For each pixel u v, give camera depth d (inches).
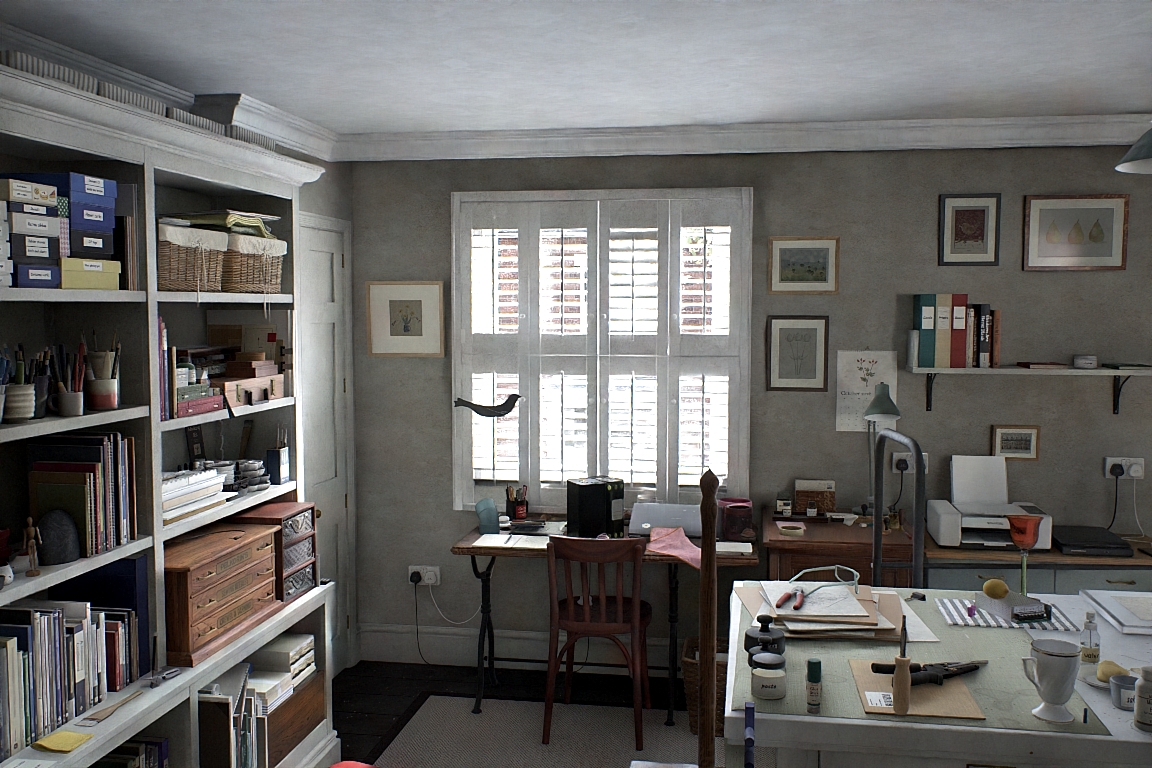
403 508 198.06
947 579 165.12
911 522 183.59
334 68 129.21
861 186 181.08
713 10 103.61
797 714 77.18
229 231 134.16
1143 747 72.56
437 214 193.17
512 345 190.94
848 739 75.71
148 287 112.11
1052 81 136.10
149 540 113.34
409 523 198.07
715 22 108.00
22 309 110.77
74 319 114.14
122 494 109.21
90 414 103.29
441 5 102.02
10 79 87.56
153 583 114.28
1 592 91.25
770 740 76.63
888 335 182.06
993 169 177.54
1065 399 178.22
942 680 82.19
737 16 105.75
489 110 156.88
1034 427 178.23
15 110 91.24
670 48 118.93
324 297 184.50
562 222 187.98
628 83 137.69
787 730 76.36
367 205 195.15
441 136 176.33
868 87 139.99
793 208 183.12
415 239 194.15
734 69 129.45
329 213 184.98
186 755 114.80
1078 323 177.08
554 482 191.36
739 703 78.97
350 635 195.92
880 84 138.09
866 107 154.09
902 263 180.88
